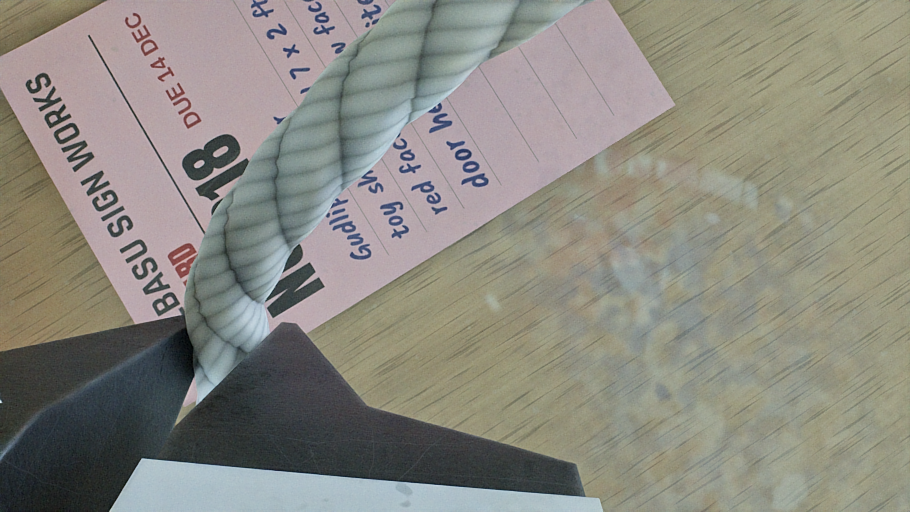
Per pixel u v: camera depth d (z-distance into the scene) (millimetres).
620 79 194
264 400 78
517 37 80
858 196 204
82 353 88
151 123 195
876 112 206
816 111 205
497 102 195
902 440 198
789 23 207
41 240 192
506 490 65
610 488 193
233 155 195
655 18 205
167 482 57
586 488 193
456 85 83
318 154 85
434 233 195
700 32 206
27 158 194
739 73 205
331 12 198
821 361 199
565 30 195
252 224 92
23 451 64
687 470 195
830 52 207
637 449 194
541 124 195
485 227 198
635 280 199
